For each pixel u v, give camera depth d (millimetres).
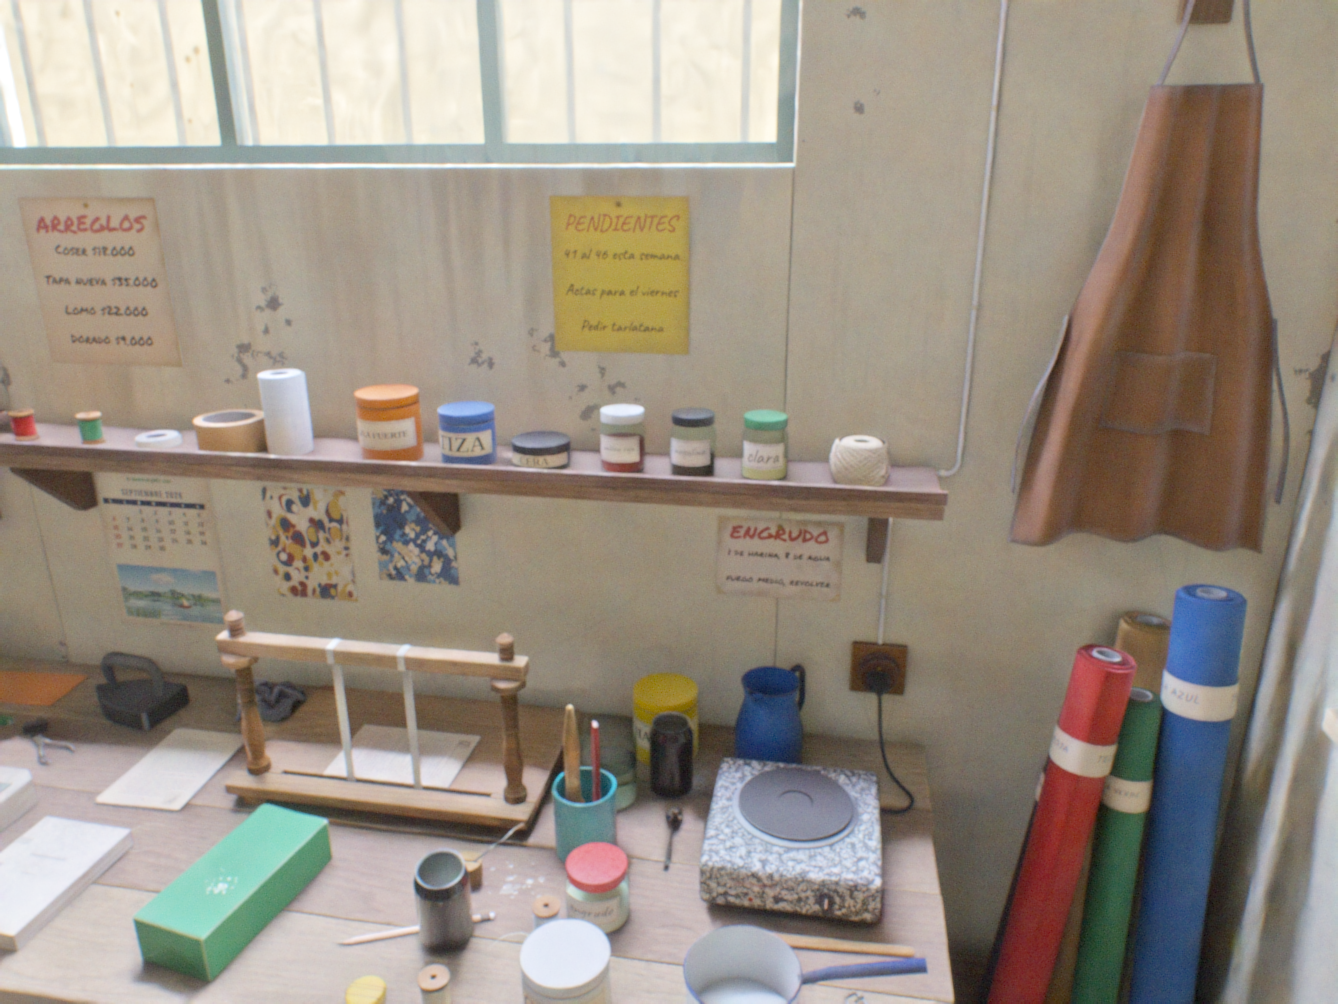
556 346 1495
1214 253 1243
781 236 1385
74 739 1626
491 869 1328
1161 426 1306
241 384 1616
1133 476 1333
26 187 1568
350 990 1114
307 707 1641
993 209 1324
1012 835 1636
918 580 1518
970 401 1414
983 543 1480
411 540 1654
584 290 1459
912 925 1229
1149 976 1394
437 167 1440
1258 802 1446
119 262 1580
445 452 1448
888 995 1128
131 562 1772
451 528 1587
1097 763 1299
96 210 1557
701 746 1602
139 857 1353
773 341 1436
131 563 1773
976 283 1352
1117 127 1266
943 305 1377
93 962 1177
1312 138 1231
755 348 1444
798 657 1598
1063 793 1326
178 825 1417
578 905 1200
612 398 1509
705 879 1234
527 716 1613
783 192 1365
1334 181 1242
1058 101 1268
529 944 1101
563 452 1437
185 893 1194
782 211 1374
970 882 1681
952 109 1293
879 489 1300
